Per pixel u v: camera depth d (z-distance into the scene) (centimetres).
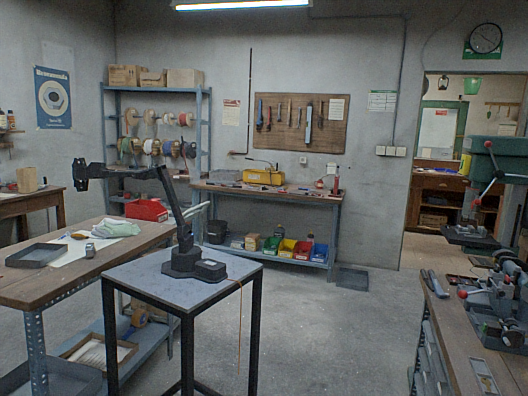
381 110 357.6
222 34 389.9
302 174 393.9
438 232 519.8
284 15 367.3
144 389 201.4
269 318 279.8
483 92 708.7
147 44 418.1
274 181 378.8
